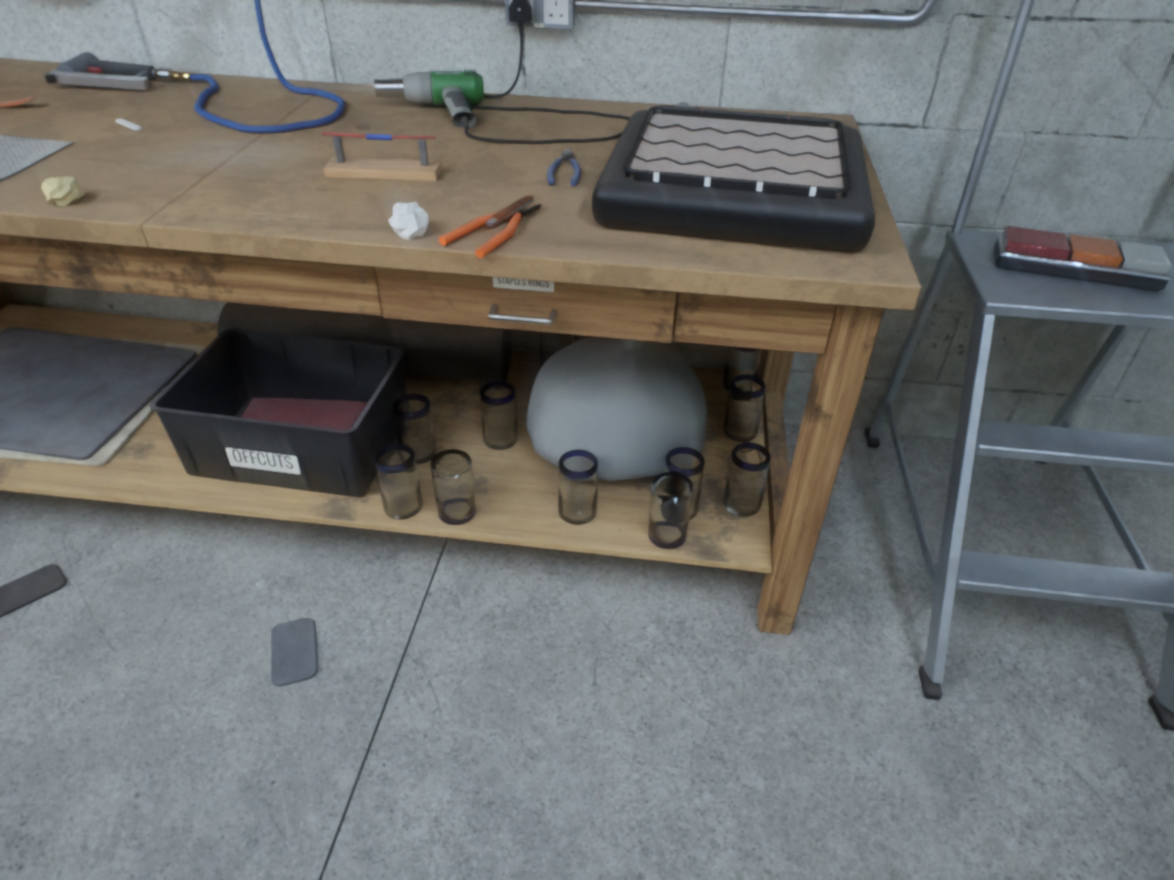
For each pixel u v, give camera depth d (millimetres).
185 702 1600
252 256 1278
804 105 1797
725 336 1315
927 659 1658
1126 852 1417
